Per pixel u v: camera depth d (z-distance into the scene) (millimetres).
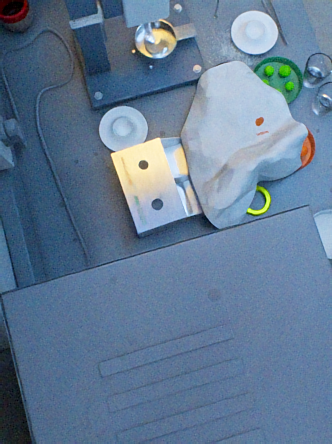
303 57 998
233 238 533
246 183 838
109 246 933
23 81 988
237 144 884
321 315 520
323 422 502
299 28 1009
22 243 843
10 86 986
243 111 879
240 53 999
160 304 521
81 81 988
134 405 502
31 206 945
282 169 867
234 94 877
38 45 1001
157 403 504
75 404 504
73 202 947
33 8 1014
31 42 1002
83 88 986
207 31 1007
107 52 909
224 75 883
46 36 1004
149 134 970
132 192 883
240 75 885
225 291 523
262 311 520
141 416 502
